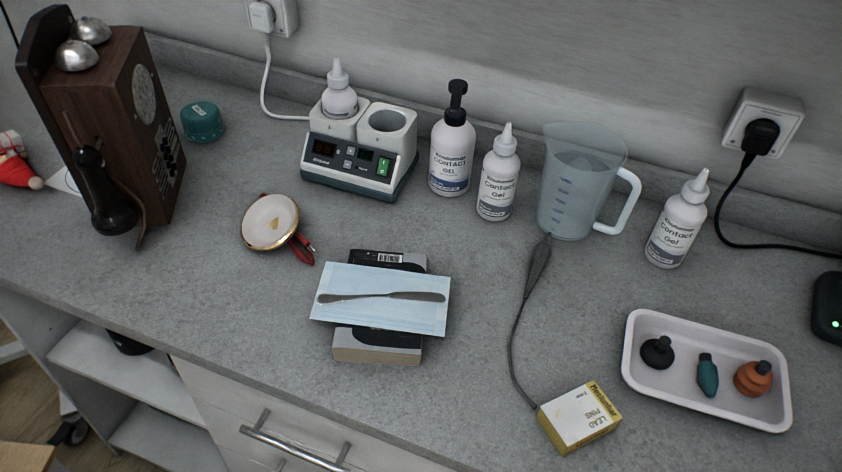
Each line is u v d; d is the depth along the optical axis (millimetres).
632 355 771
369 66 1051
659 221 848
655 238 862
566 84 932
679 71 852
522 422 707
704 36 806
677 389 743
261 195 942
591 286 854
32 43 706
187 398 1157
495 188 883
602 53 876
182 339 768
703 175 777
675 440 699
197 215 921
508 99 990
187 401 1153
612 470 671
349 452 838
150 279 832
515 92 976
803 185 898
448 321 803
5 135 959
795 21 753
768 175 909
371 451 804
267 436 812
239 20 1091
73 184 958
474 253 889
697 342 789
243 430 818
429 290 798
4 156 931
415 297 783
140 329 776
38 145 1022
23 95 1526
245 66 1121
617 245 911
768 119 814
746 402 734
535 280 840
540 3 860
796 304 845
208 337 771
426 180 998
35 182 904
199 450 1477
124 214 805
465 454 678
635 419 715
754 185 929
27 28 717
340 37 1032
